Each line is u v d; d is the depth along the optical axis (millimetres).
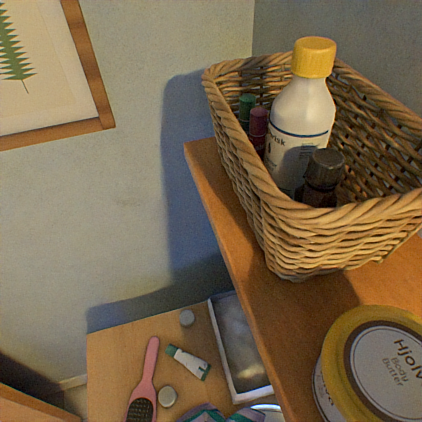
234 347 679
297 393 185
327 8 305
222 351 647
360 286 231
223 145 279
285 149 230
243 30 487
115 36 444
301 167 238
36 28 396
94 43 443
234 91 311
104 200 665
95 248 770
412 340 154
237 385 624
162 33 458
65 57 431
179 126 584
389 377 143
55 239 709
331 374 145
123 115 537
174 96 537
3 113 462
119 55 464
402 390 139
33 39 404
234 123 213
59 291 860
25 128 489
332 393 142
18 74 429
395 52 241
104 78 483
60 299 890
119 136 564
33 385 1304
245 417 599
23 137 486
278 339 208
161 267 910
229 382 614
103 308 992
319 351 201
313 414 177
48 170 574
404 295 224
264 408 611
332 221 155
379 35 252
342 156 195
